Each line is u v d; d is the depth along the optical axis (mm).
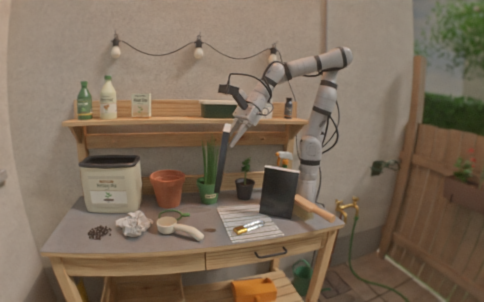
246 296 1110
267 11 1137
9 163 896
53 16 855
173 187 974
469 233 1055
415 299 1228
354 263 1732
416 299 1226
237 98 817
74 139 1021
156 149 1148
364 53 1357
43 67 899
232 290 1226
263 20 1143
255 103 846
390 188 1713
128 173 886
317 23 1225
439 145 1325
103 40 959
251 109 831
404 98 1548
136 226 792
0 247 741
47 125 965
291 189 922
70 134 1010
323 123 999
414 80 1439
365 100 1436
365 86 1412
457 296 1040
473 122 2042
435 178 1355
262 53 1183
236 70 1168
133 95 939
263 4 1122
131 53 1012
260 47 1173
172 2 1005
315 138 999
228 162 1267
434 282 1248
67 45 913
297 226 892
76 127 921
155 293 1151
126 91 1046
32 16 819
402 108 1562
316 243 918
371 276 1549
